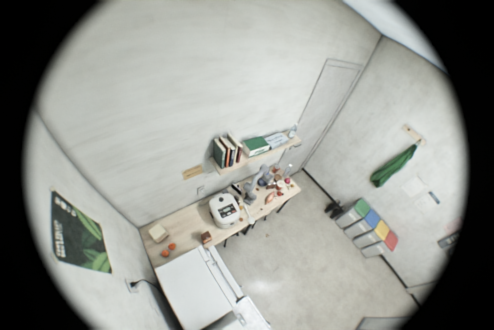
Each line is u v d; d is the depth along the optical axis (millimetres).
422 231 1540
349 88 1756
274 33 736
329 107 1821
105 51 408
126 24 387
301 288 1811
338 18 840
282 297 1720
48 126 418
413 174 1531
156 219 1399
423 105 1212
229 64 751
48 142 412
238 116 1074
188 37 550
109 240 681
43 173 348
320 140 2539
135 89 580
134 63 505
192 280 856
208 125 979
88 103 488
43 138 381
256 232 2219
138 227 1313
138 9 372
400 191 1727
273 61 882
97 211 687
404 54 1158
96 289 382
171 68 609
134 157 814
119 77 506
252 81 916
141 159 853
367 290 1827
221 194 1514
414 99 1272
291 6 646
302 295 1755
